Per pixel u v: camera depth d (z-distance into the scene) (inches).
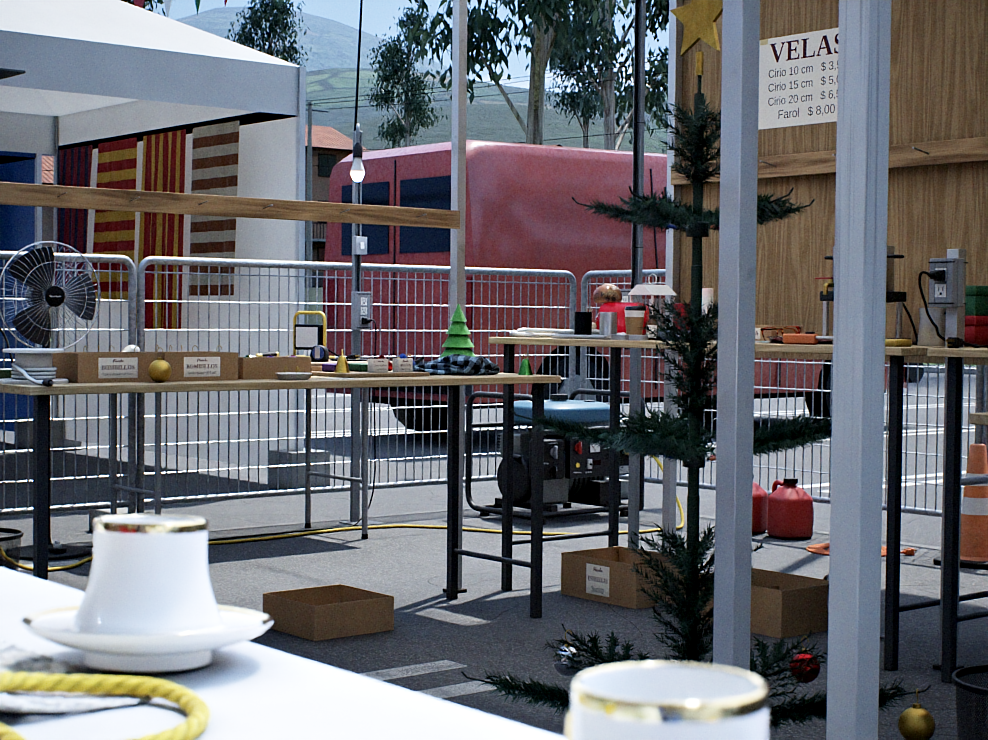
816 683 165.58
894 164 199.31
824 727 147.72
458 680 165.31
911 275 200.27
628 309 205.04
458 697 157.93
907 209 200.58
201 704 28.16
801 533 273.62
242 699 29.97
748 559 86.77
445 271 307.50
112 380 166.61
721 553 86.72
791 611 189.70
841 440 86.08
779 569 240.98
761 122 218.26
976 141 190.43
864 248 84.82
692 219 108.63
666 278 230.21
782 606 188.65
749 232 85.96
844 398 85.89
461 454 217.39
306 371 183.15
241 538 268.52
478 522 292.54
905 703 157.31
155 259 269.00
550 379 197.92
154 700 29.83
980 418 125.79
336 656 176.35
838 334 86.13
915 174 199.61
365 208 205.31
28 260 242.44
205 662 32.50
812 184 211.83
